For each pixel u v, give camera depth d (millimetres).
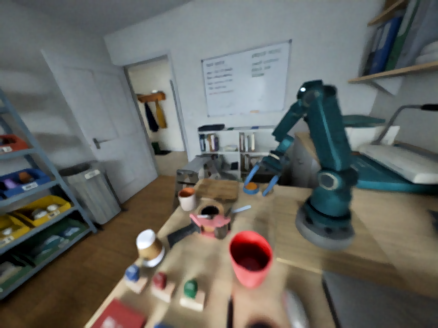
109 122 1925
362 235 419
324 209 378
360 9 1159
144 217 1829
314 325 275
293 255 386
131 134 2243
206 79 1762
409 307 253
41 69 1431
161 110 3967
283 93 1570
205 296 320
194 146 2274
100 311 327
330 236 381
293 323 260
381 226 453
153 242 385
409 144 1027
